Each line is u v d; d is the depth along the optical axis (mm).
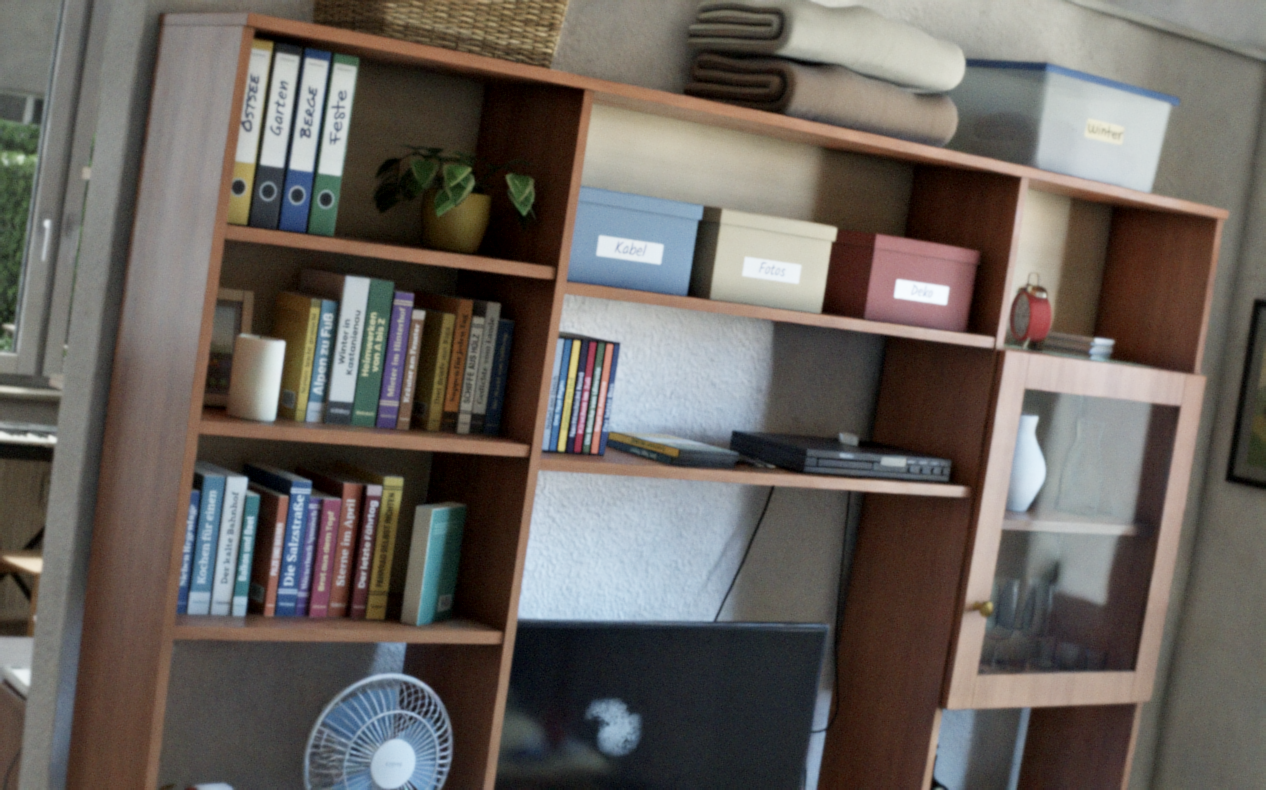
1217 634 4859
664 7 3824
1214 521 4892
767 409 4102
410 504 3633
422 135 3542
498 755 3568
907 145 3777
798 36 3620
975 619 4044
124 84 3278
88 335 3311
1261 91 4853
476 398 3444
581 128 3377
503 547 3455
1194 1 5037
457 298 3403
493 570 3473
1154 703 4940
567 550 3873
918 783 4066
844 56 3700
